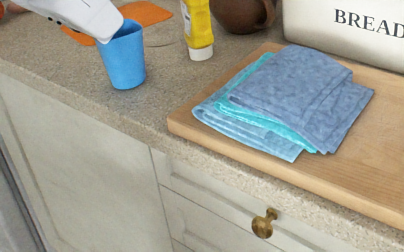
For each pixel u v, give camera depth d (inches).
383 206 16.13
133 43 23.33
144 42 29.87
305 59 23.65
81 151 31.52
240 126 19.54
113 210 33.04
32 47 28.80
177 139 20.54
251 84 20.98
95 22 17.95
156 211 28.41
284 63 23.06
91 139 29.77
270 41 30.48
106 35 18.55
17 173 42.43
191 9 25.41
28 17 33.35
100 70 26.26
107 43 22.27
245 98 20.08
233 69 25.21
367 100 22.04
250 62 26.03
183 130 20.25
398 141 19.59
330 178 17.38
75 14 17.20
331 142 18.86
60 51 28.38
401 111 21.74
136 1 37.00
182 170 25.07
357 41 27.32
